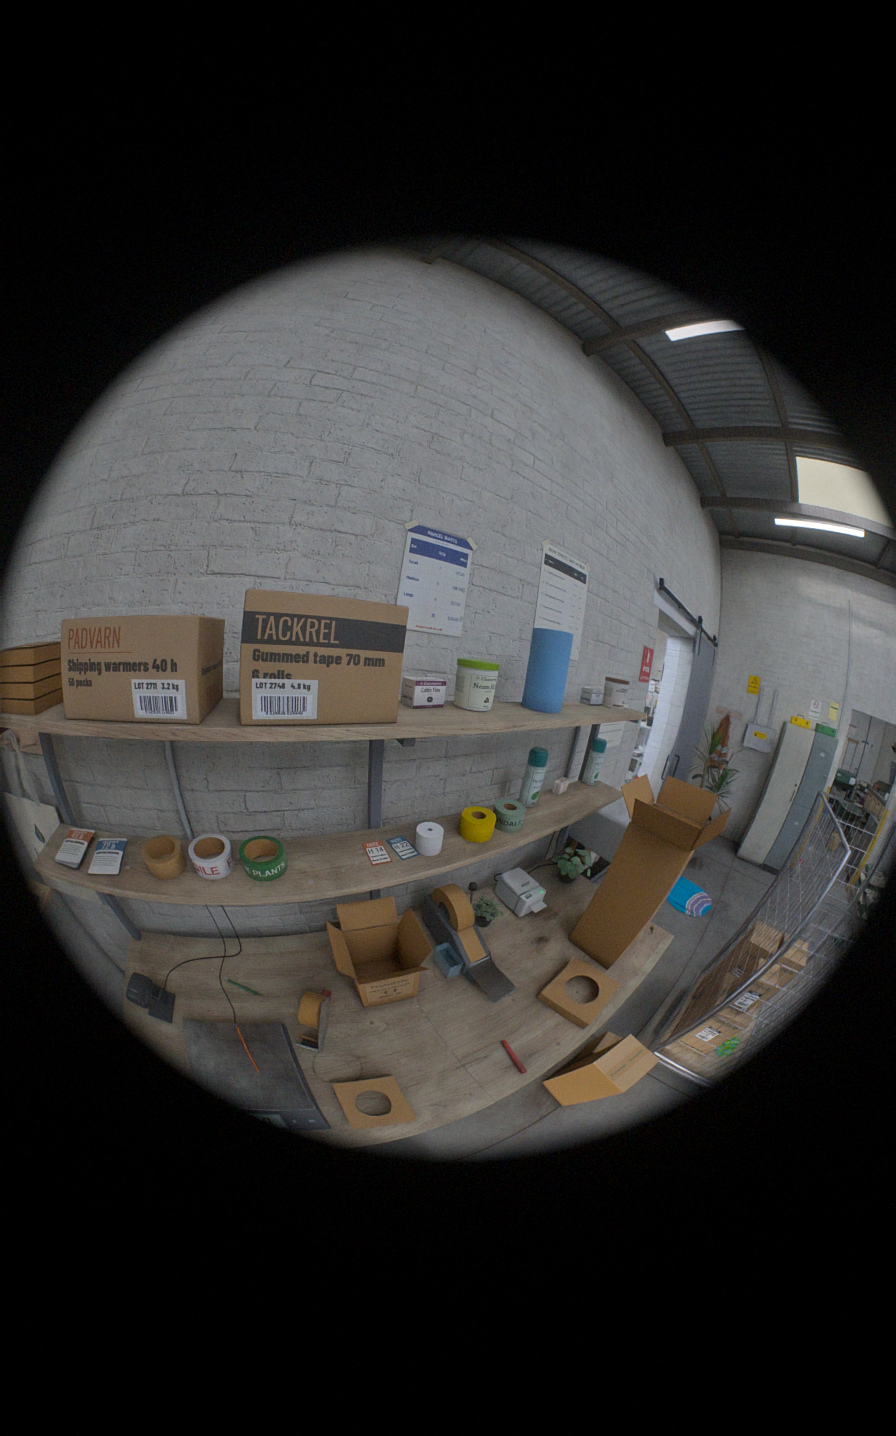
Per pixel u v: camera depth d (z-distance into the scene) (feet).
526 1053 1.191
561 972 2.097
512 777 3.666
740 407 2.059
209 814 1.847
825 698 5.056
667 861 1.950
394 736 1.577
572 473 3.117
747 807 7.918
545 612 3.322
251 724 1.187
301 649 1.249
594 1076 1.028
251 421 1.255
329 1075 0.734
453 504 2.426
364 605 1.378
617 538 3.897
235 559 1.626
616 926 2.222
